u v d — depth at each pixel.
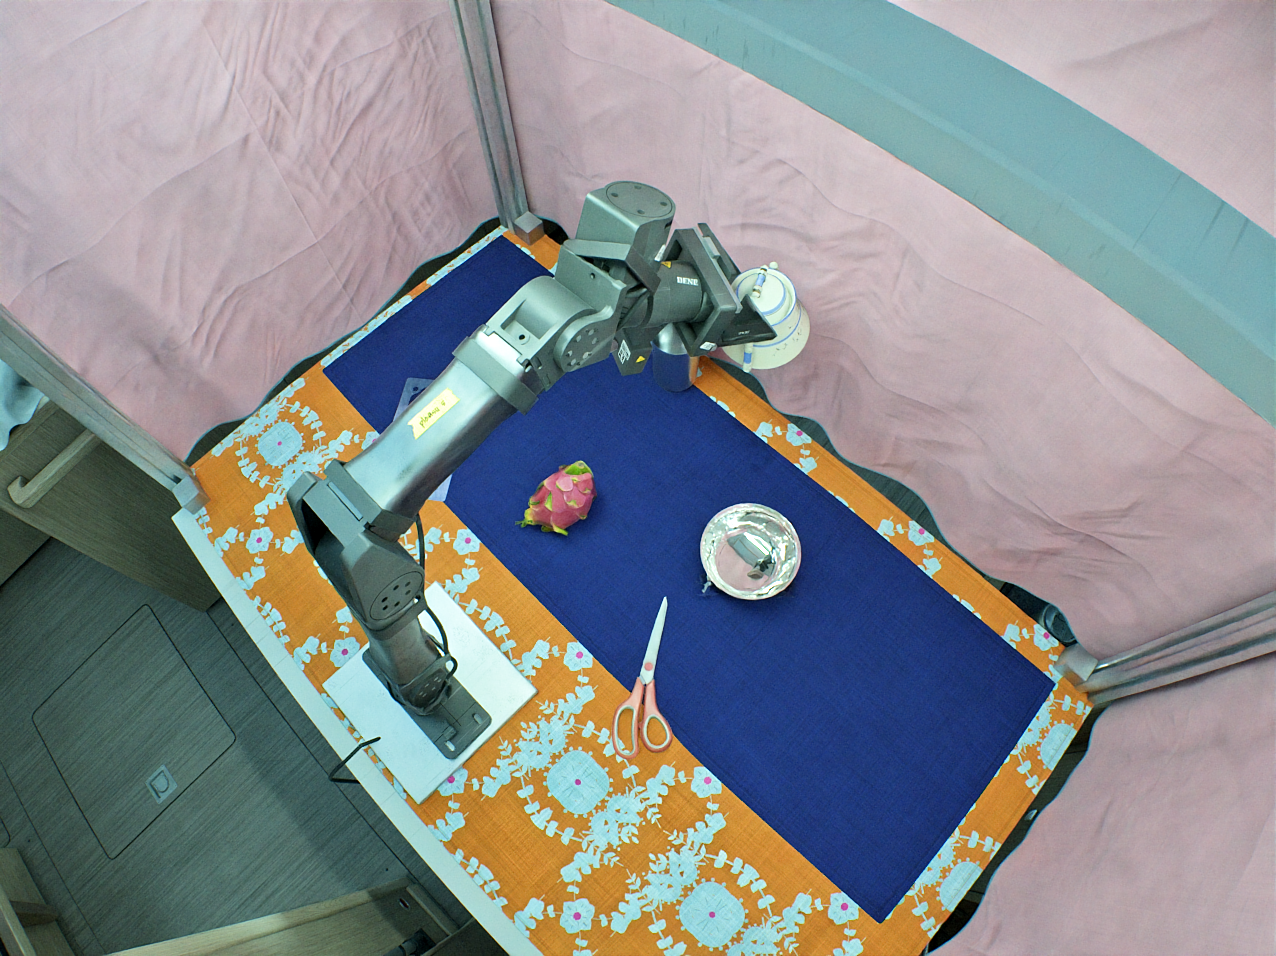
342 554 0.489
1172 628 0.736
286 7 0.729
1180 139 0.423
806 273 0.815
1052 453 0.710
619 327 0.602
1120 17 0.389
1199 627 0.662
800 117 0.676
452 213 1.162
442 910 1.546
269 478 1.039
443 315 1.164
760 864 0.801
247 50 0.722
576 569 0.969
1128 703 0.813
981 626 0.920
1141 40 0.392
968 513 0.898
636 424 1.066
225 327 0.963
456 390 0.528
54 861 1.551
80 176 0.664
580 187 1.050
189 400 1.003
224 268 0.905
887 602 0.939
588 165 0.991
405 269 1.181
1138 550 0.728
